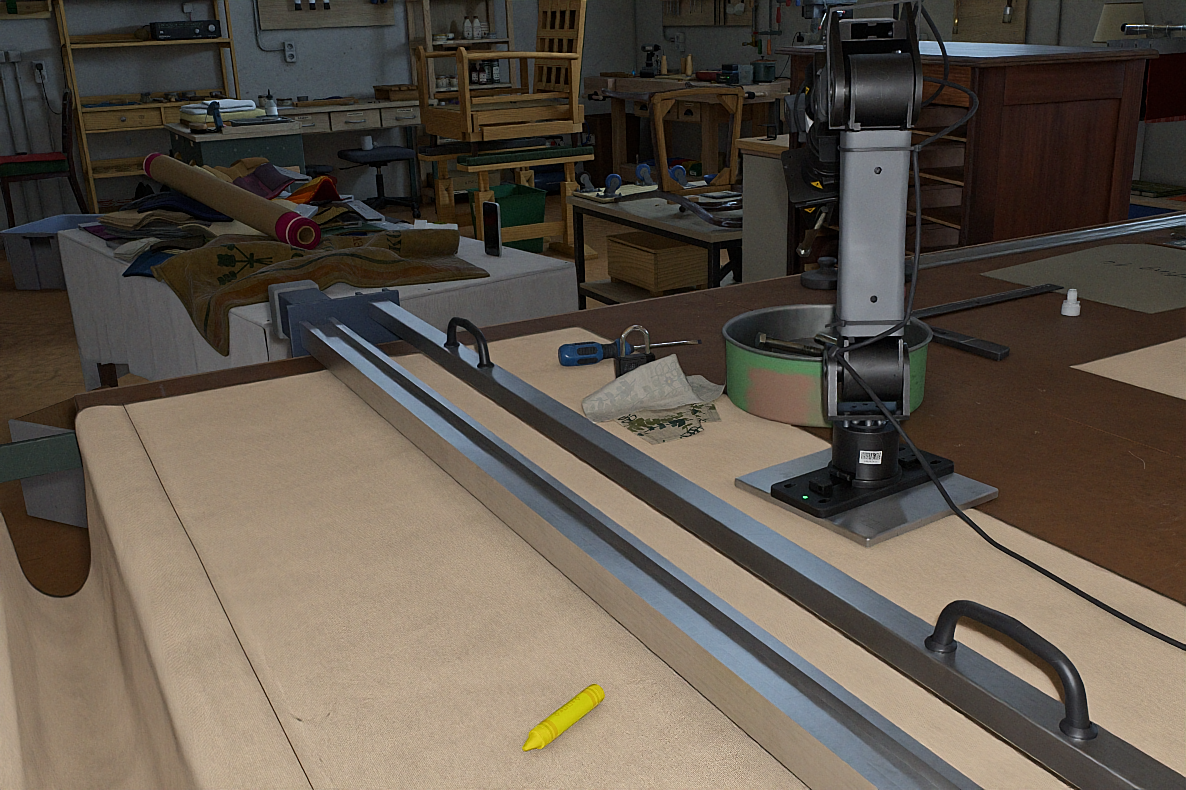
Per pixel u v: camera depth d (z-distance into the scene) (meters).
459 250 3.334
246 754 0.775
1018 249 2.219
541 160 6.496
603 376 1.556
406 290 2.874
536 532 1.031
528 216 6.764
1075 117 2.460
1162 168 5.428
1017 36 5.986
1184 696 0.810
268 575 1.033
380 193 8.263
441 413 1.316
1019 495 1.146
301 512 1.162
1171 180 5.399
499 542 1.081
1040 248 2.232
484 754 0.774
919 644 0.765
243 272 2.976
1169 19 5.263
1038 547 1.035
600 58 9.230
